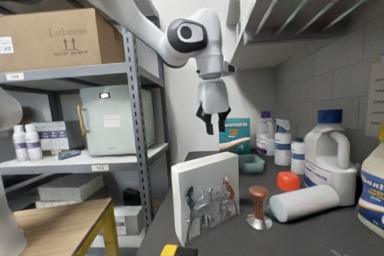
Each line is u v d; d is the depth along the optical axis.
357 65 0.441
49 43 0.692
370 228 0.324
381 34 0.377
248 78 0.998
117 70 0.629
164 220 0.393
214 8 0.959
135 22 0.433
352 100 0.462
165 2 0.973
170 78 1.031
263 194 0.331
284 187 0.503
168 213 0.419
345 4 0.400
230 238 0.325
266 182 0.563
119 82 0.942
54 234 0.393
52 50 0.696
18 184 0.924
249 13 0.425
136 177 1.139
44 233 0.399
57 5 0.846
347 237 0.311
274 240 0.314
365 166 0.330
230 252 0.293
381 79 0.381
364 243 0.296
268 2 0.376
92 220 0.439
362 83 0.430
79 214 0.470
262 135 0.895
